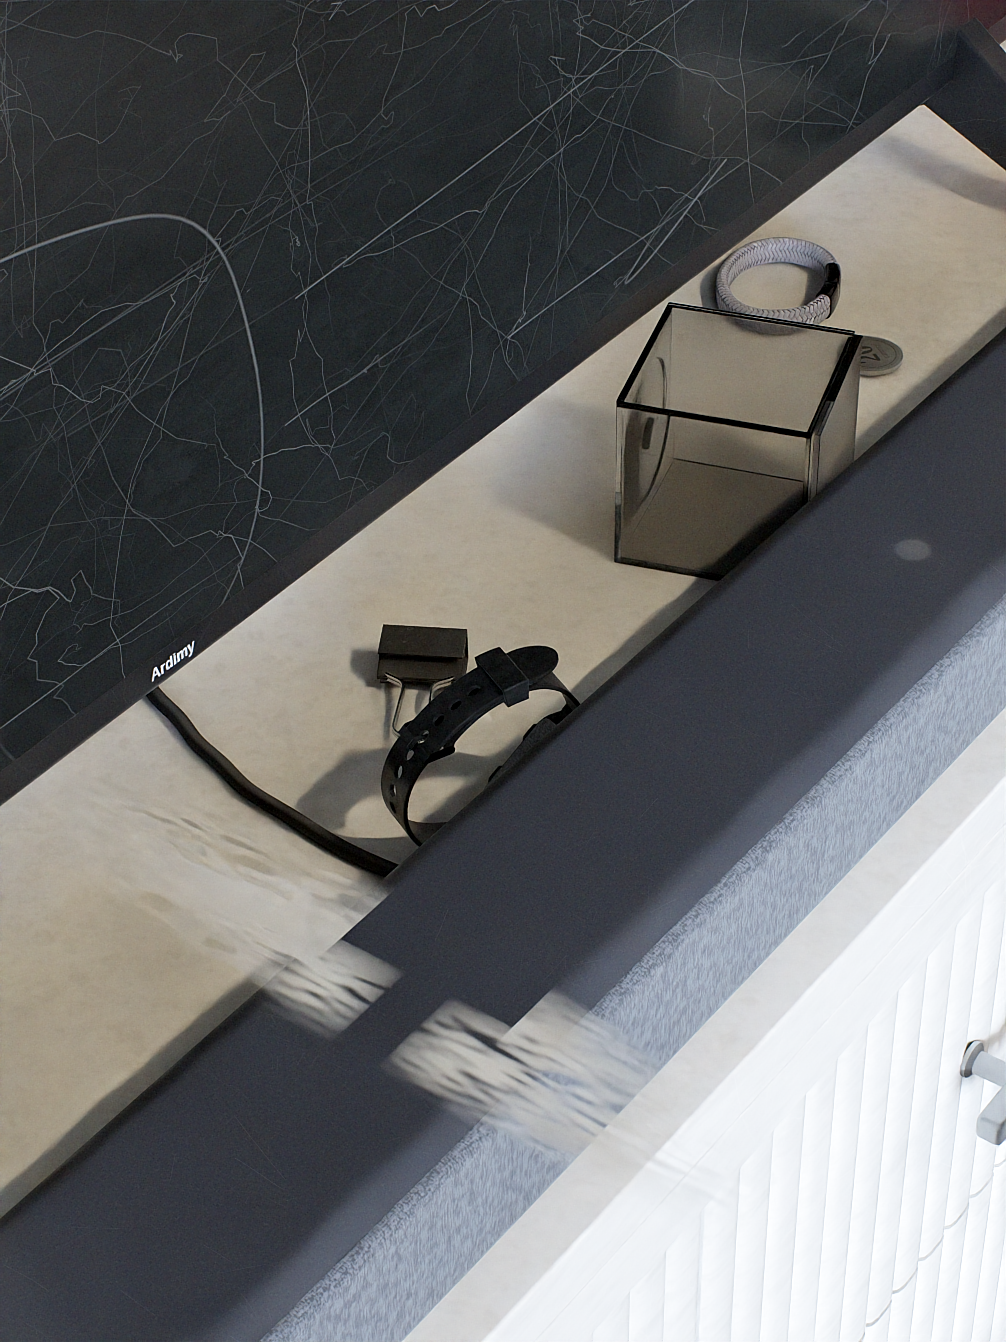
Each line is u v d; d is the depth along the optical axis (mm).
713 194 1222
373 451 1082
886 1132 1161
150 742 1100
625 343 1313
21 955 1012
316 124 981
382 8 987
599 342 1190
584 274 1160
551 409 1272
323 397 1043
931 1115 1194
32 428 919
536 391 1164
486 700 1005
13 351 898
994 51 1361
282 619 1158
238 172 956
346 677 1129
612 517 1209
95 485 955
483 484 1229
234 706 1116
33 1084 964
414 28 1007
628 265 1186
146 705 1117
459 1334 882
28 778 984
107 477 959
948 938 1131
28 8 848
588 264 1160
